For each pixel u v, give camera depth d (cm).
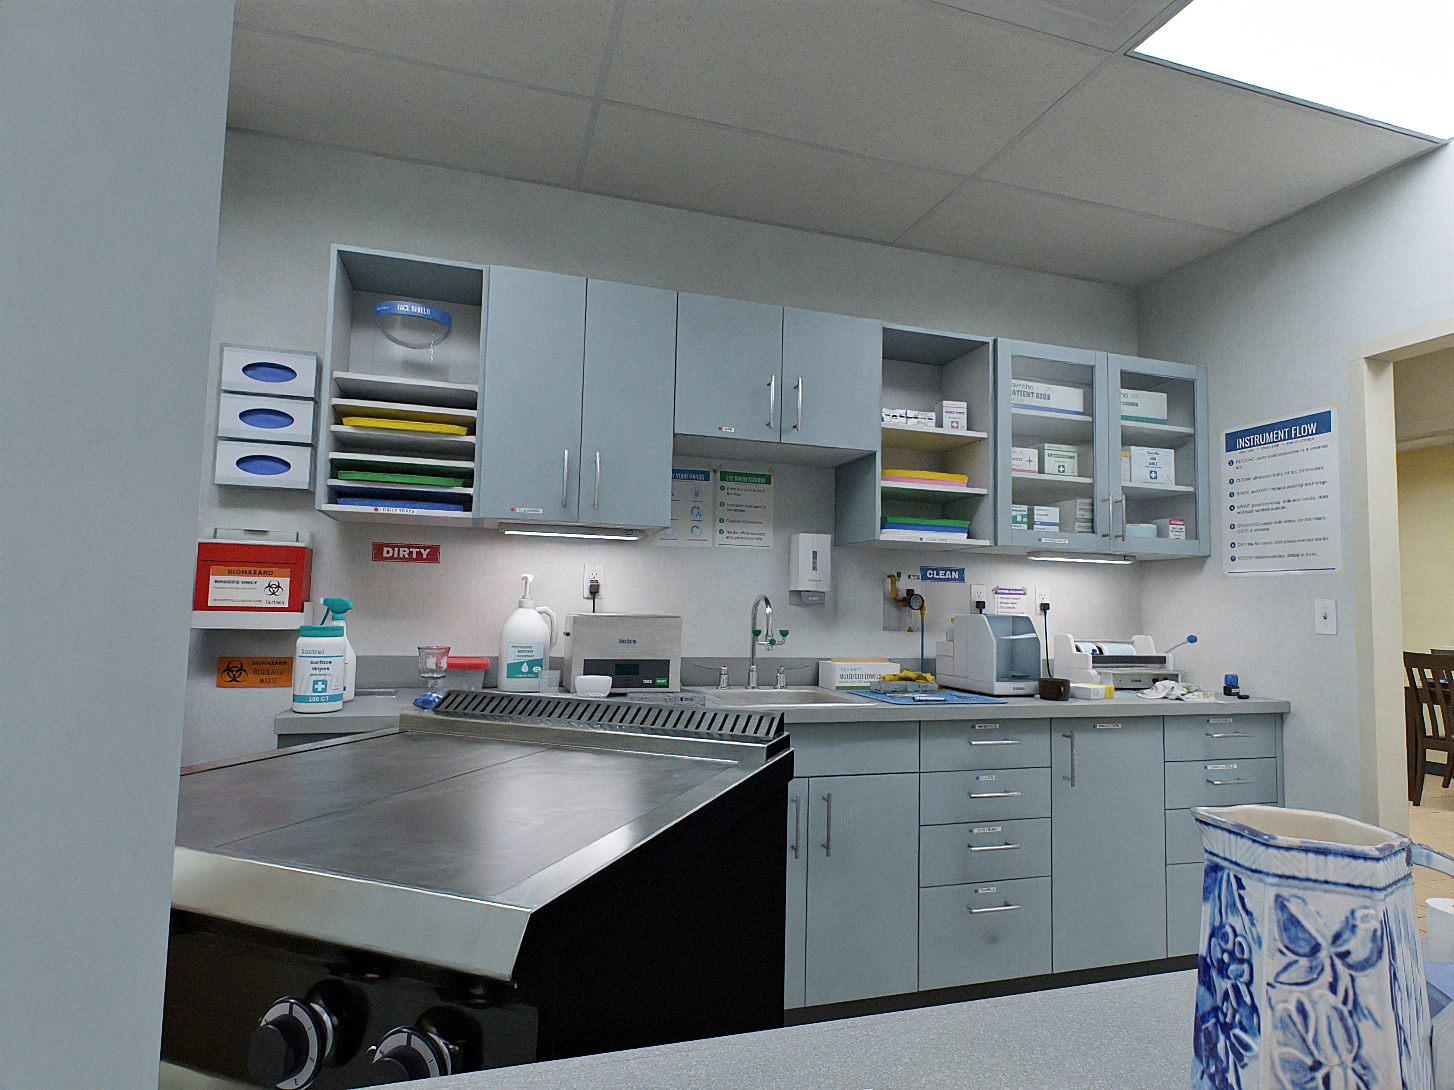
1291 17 186.9
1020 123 229.4
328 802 102.4
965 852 233.6
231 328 238.6
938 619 304.4
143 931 18.9
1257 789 268.0
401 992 74.1
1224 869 41.2
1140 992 58.2
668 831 94.8
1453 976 53.4
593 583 265.5
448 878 75.5
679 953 100.4
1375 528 250.3
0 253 12.2
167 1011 83.3
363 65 211.3
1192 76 207.4
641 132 238.2
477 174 262.9
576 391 234.3
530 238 266.9
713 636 277.4
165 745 20.2
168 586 19.4
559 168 259.0
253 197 242.6
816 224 292.6
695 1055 48.7
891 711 226.0
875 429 263.0
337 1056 75.4
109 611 16.4
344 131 241.4
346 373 222.4
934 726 233.0
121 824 17.4
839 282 300.4
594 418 235.4
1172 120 226.3
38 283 13.3
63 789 14.8
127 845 17.8
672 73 211.5
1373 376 254.1
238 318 239.4
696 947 105.8
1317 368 267.2
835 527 292.5
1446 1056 37.5
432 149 249.8
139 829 18.4
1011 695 267.6
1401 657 250.3
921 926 227.9
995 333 320.0
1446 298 232.1
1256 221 282.6
